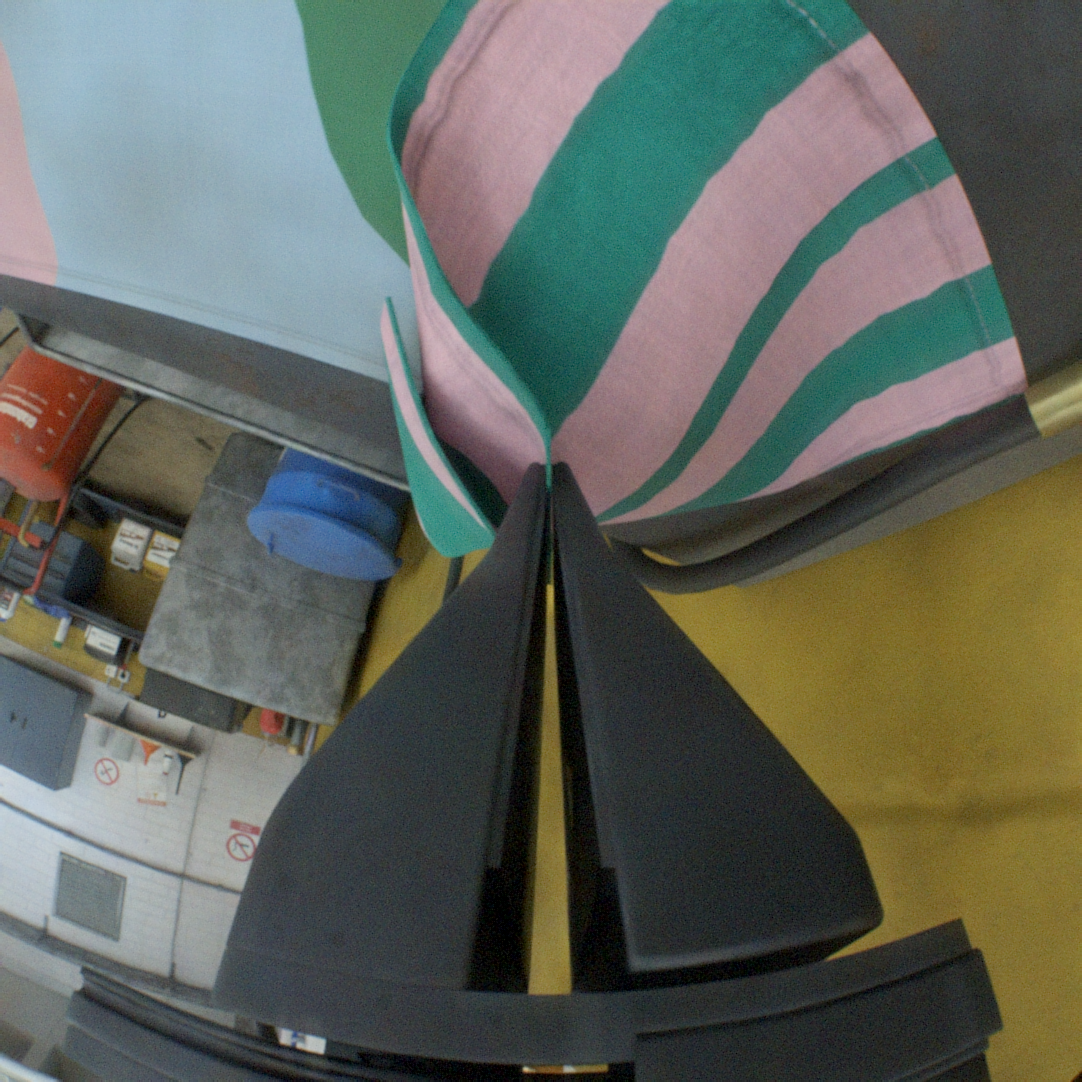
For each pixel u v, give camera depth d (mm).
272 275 137
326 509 1163
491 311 96
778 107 73
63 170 94
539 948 339
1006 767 132
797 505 204
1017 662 143
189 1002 1996
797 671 247
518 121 81
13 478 1069
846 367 130
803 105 72
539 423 84
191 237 123
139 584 2970
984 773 139
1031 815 114
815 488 190
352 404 195
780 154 81
